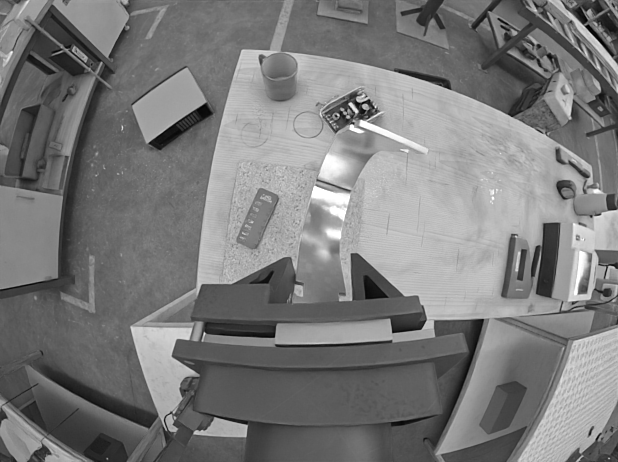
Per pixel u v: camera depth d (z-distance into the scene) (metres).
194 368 0.085
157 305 1.383
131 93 1.383
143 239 1.384
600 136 1.746
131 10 1.375
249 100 0.550
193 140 1.416
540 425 0.636
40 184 1.136
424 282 0.572
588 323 1.403
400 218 0.569
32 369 1.038
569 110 1.003
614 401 0.736
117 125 1.375
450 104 0.587
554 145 0.622
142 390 1.354
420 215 0.573
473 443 1.288
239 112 0.548
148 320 0.656
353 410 0.061
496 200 0.592
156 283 1.386
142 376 1.358
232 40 1.440
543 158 0.614
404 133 0.574
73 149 1.198
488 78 1.581
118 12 1.143
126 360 1.352
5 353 1.194
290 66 0.498
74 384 1.294
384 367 0.070
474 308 0.582
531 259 0.601
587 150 1.696
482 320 1.533
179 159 1.408
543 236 0.601
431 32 1.539
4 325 1.215
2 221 0.675
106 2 0.968
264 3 1.460
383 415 0.058
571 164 0.616
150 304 1.379
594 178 1.697
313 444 0.057
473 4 1.612
